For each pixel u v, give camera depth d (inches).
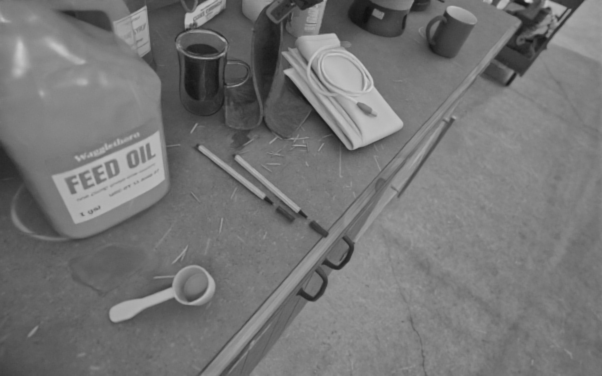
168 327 15.48
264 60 24.82
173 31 28.81
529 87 111.23
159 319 15.60
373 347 52.20
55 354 14.01
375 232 64.79
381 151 25.29
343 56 27.06
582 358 58.24
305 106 25.69
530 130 96.25
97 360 14.15
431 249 65.13
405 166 45.66
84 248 16.76
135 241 17.52
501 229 71.78
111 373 13.99
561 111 106.45
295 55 26.64
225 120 22.84
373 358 51.23
